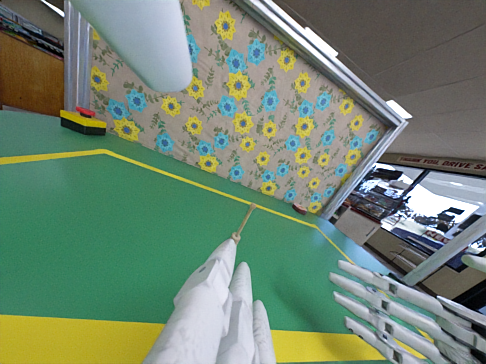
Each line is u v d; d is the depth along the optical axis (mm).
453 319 98
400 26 1069
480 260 87
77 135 353
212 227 253
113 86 432
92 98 438
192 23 398
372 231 1442
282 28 399
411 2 931
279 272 223
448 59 1125
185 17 391
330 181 690
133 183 269
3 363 72
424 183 8591
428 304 105
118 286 120
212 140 537
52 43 2884
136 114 470
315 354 139
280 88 494
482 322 90
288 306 175
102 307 105
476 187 6108
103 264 130
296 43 424
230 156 572
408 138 2367
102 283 117
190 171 486
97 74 416
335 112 553
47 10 4641
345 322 129
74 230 146
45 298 97
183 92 462
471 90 1259
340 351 152
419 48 1143
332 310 200
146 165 371
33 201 154
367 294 125
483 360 88
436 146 2229
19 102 1390
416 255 2053
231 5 393
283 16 388
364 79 1661
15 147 218
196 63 435
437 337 99
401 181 1367
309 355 136
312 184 683
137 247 159
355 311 126
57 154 248
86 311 100
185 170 472
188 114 490
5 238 116
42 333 85
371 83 1671
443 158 2419
